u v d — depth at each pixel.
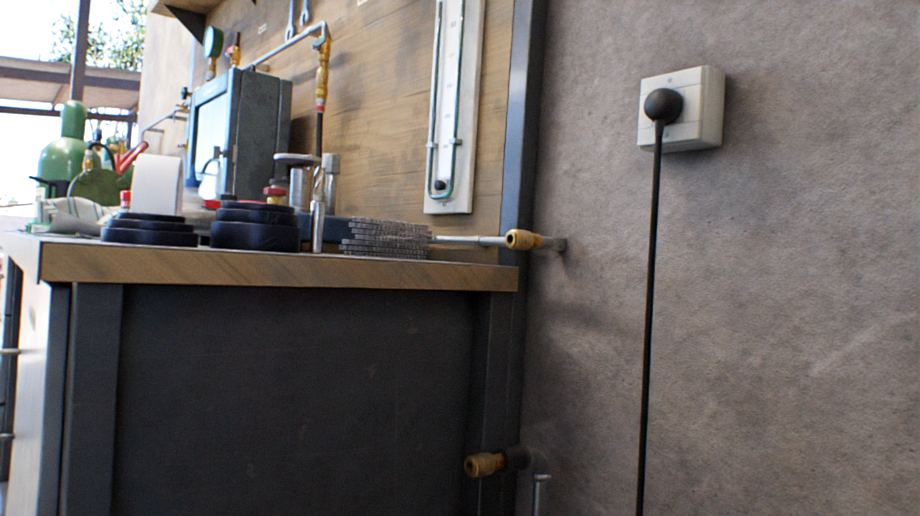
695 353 0.711
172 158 0.802
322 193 0.834
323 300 0.768
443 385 0.883
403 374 0.842
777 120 0.652
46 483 0.602
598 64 0.848
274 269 0.680
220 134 1.621
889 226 0.564
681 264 0.731
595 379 0.821
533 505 0.820
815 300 0.612
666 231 0.749
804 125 0.630
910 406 0.543
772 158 0.654
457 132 1.018
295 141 1.579
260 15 1.837
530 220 0.925
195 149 1.667
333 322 0.777
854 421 0.578
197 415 0.683
